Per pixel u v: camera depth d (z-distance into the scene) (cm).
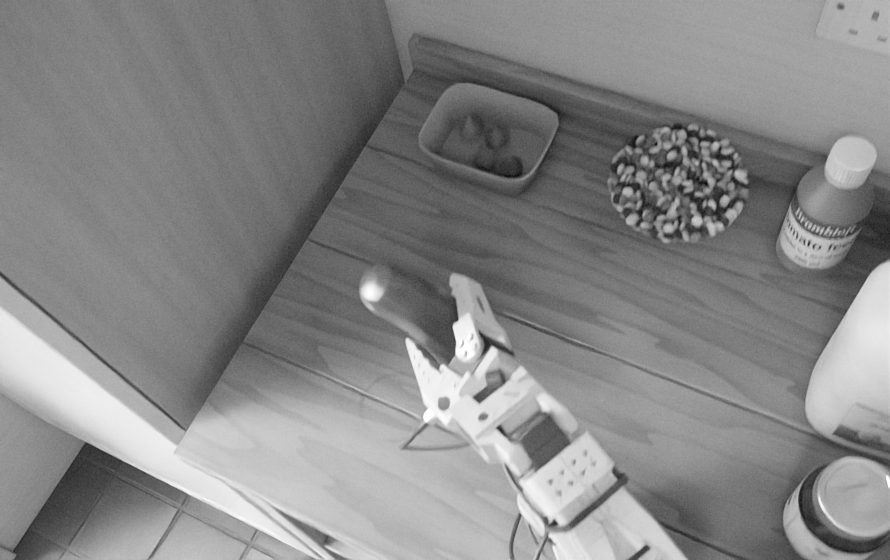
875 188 88.0
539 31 93.8
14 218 64.0
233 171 86.2
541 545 63.8
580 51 93.5
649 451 83.2
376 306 66.8
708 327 87.9
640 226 85.2
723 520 79.8
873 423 74.6
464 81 103.7
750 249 91.0
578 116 99.6
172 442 94.3
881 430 75.2
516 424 64.8
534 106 96.9
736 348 86.6
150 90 71.8
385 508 83.8
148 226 77.7
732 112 91.0
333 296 94.3
